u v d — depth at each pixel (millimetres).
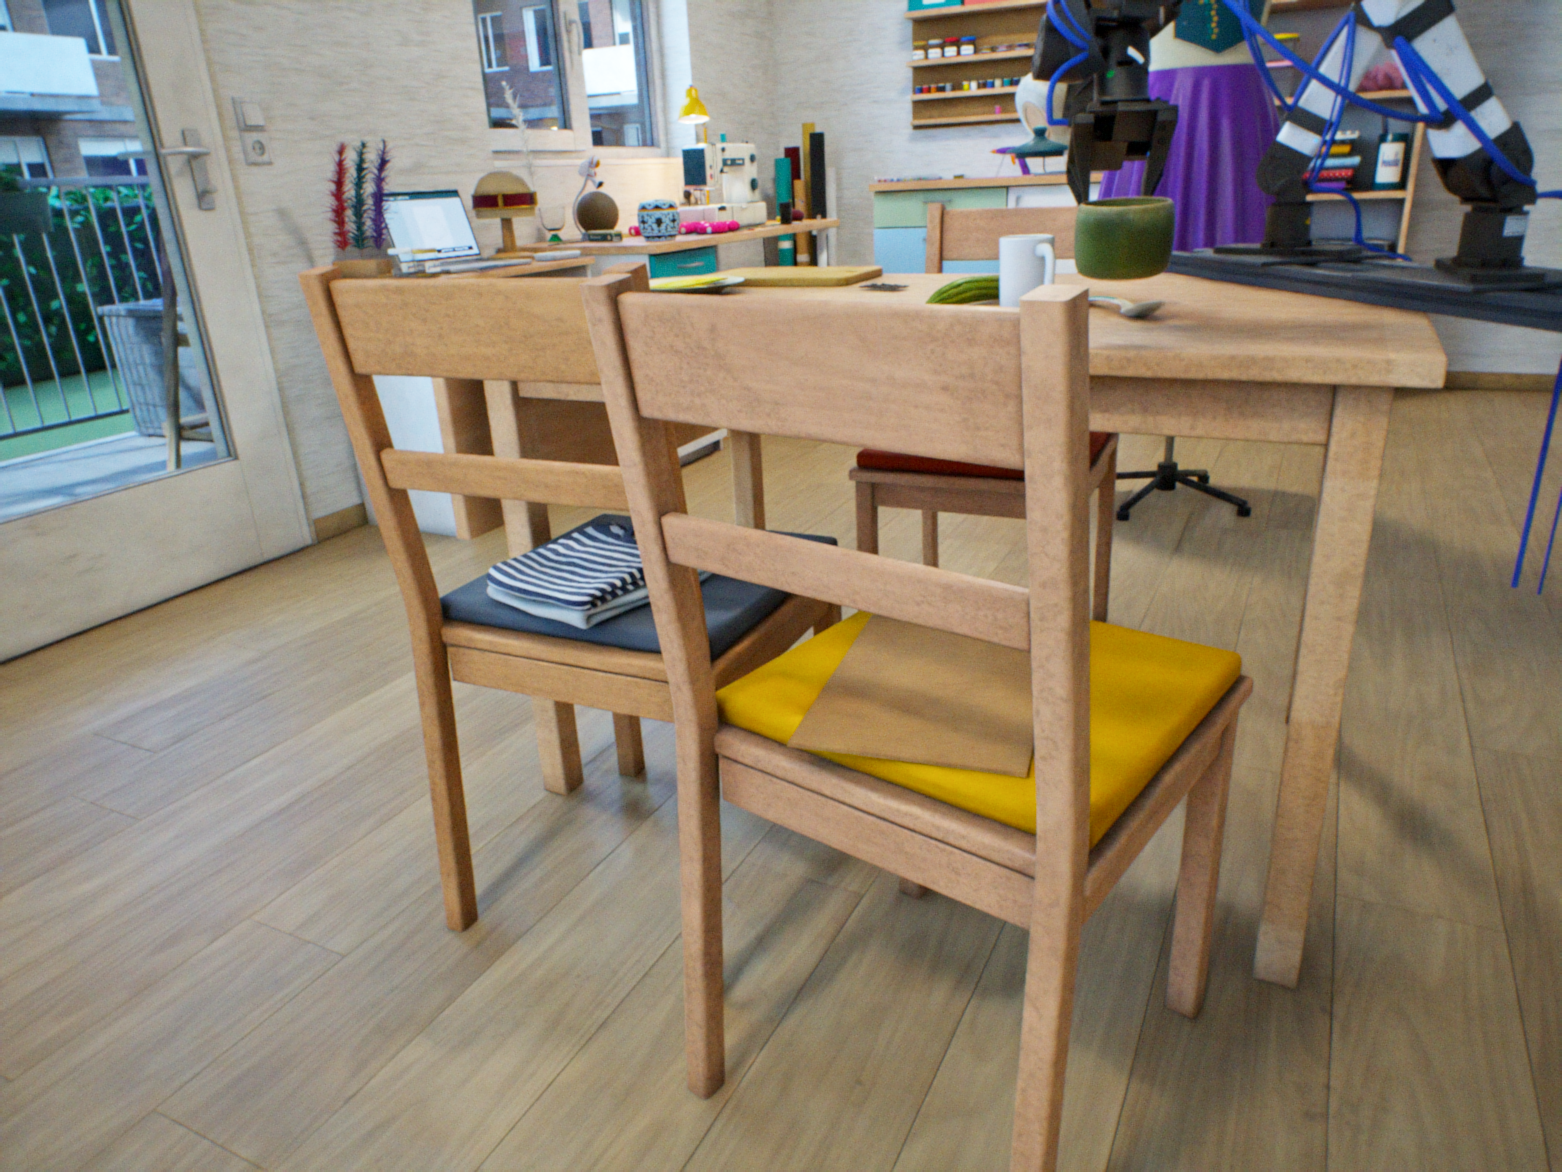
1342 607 1077
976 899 872
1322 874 1445
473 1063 1203
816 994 1279
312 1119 1140
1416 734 1777
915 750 913
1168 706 974
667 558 925
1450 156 1164
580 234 3934
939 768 892
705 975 1091
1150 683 1018
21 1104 1178
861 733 945
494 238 3540
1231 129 2558
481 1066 1198
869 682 1036
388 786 1776
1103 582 2228
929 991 1275
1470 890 1400
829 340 707
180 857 1611
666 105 4541
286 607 2580
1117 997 1251
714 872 1068
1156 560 2601
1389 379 957
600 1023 1251
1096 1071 1151
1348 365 968
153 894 1527
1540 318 1048
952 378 660
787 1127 1102
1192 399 1087
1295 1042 1175
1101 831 825
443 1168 1075
